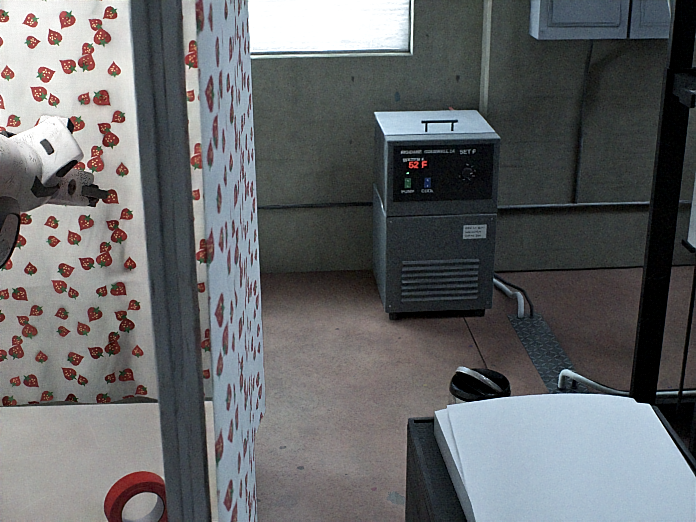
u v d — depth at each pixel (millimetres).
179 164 671
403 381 3688
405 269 4066
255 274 1566
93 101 1544
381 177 4126
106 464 1545
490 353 3889
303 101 4373
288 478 3119
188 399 733
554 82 4330
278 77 4328
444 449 1739
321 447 3282
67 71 1523
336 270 4660
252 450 1317
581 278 4563
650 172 4509
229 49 1044
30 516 1423
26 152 1269
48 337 1681
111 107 1557
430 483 1674
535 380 3689
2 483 1497
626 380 3683
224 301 750
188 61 1534
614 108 4392
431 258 4064
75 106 1542
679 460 1647
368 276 4595
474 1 4281
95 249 1625
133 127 1567
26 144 1290
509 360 3834
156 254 692
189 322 711
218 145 716
